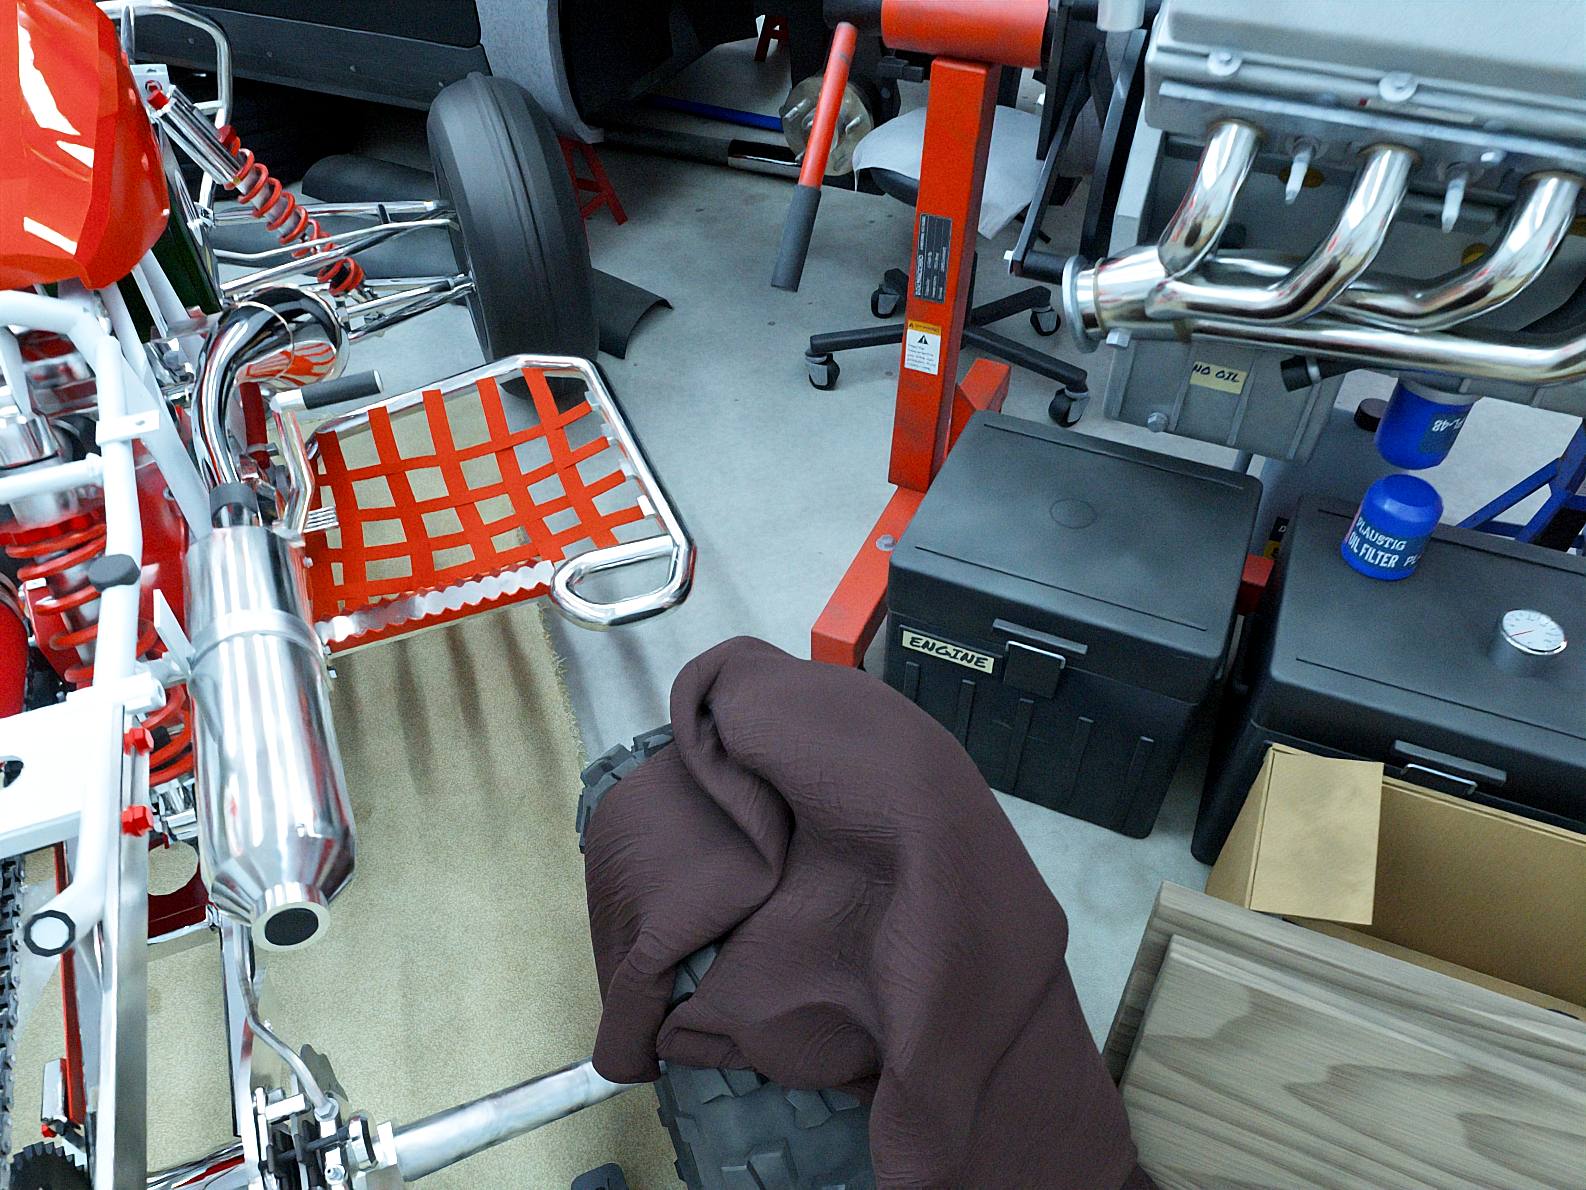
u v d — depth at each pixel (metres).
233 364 0.976
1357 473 1.406
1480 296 0.812
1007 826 0.773
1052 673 1.177
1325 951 0.926
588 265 1.678
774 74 3.080
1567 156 0.747
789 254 1.202
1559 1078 0.859
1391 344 0.896
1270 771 1.085
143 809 0.510
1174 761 1.209
